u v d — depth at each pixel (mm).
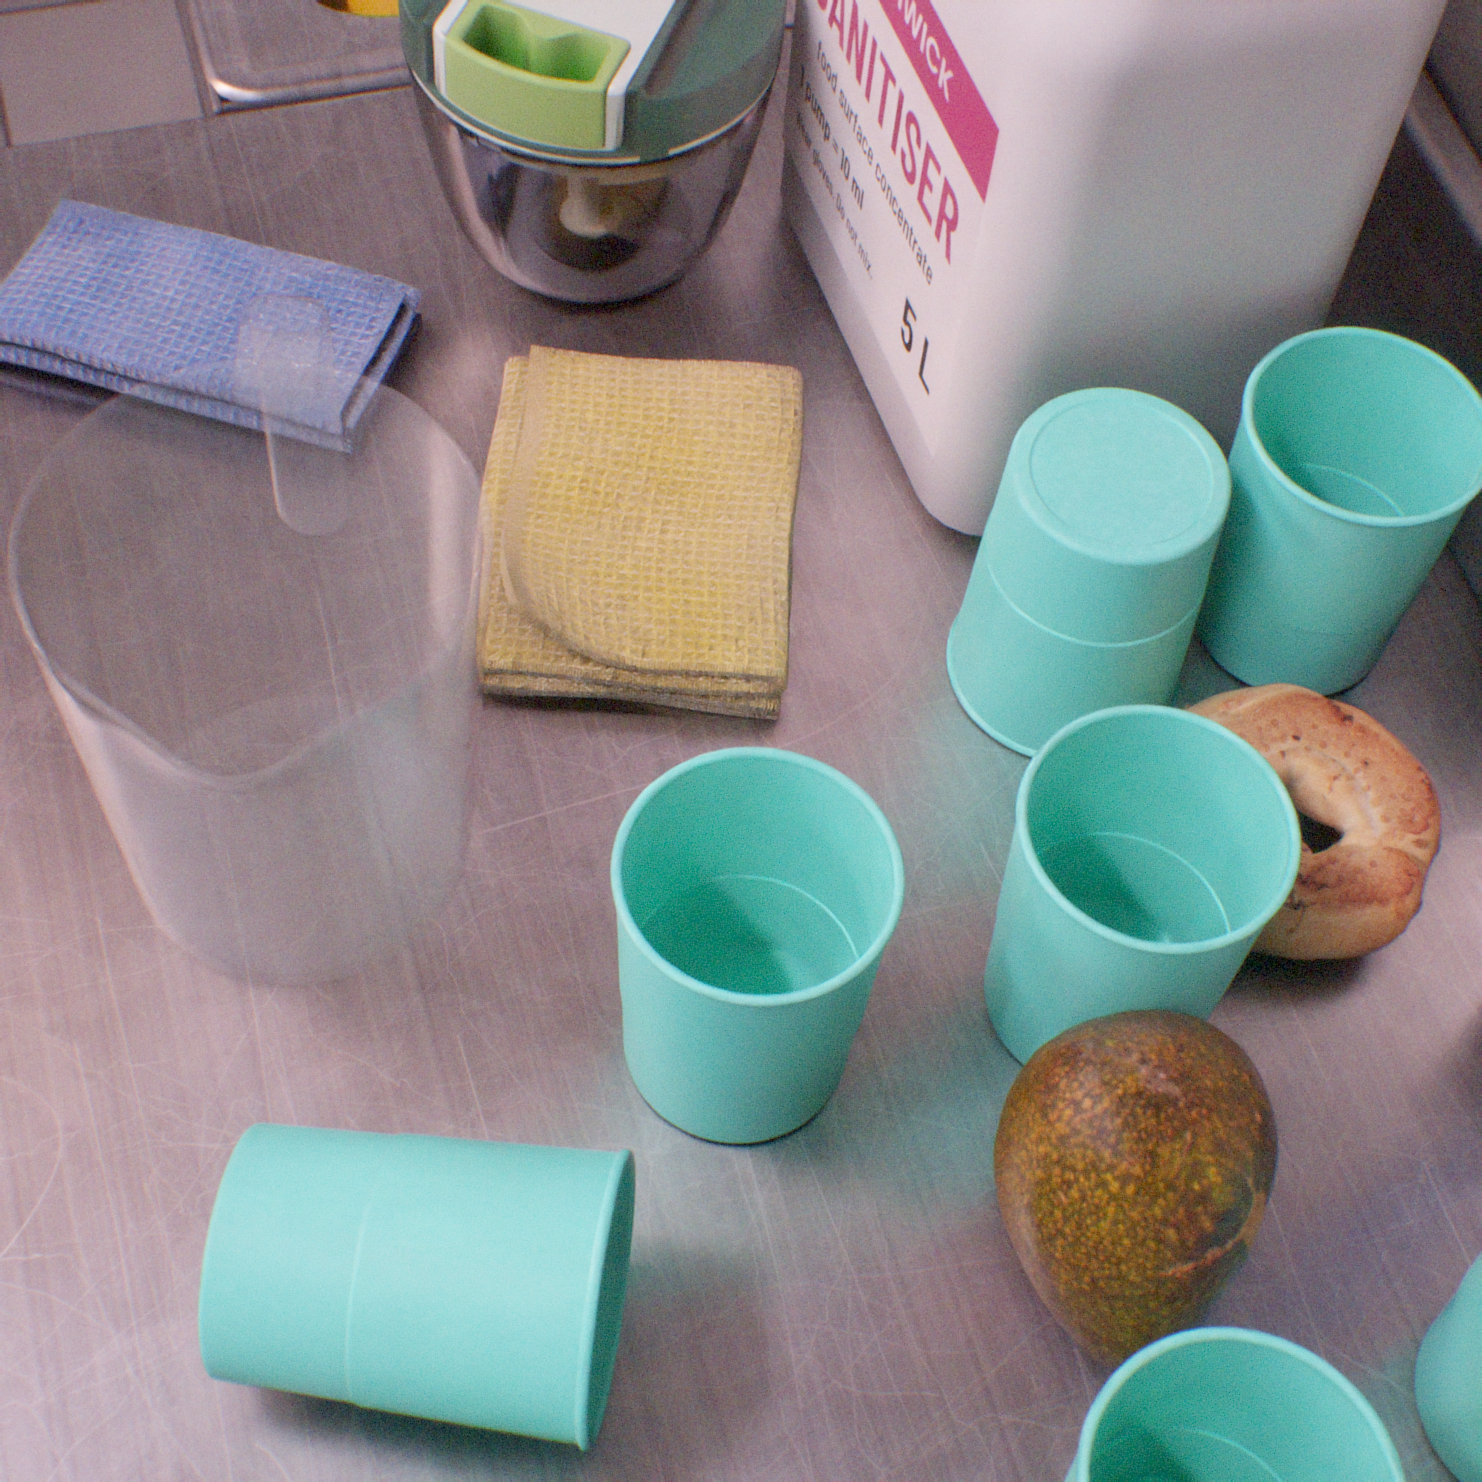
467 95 759
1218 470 709
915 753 766
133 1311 652
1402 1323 677
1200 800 684
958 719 774
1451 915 749
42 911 714
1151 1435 618
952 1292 672
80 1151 675
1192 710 747
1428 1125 710
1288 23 649
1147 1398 593
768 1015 614
